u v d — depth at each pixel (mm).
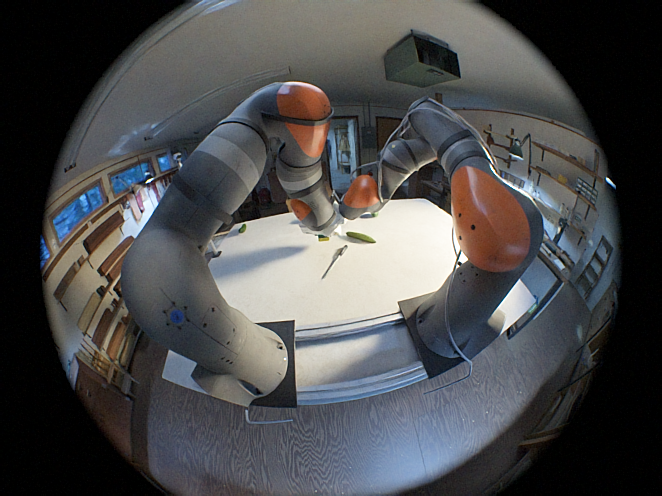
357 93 2384
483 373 771
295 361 412
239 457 449
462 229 224
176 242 161
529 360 589
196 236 230
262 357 326
